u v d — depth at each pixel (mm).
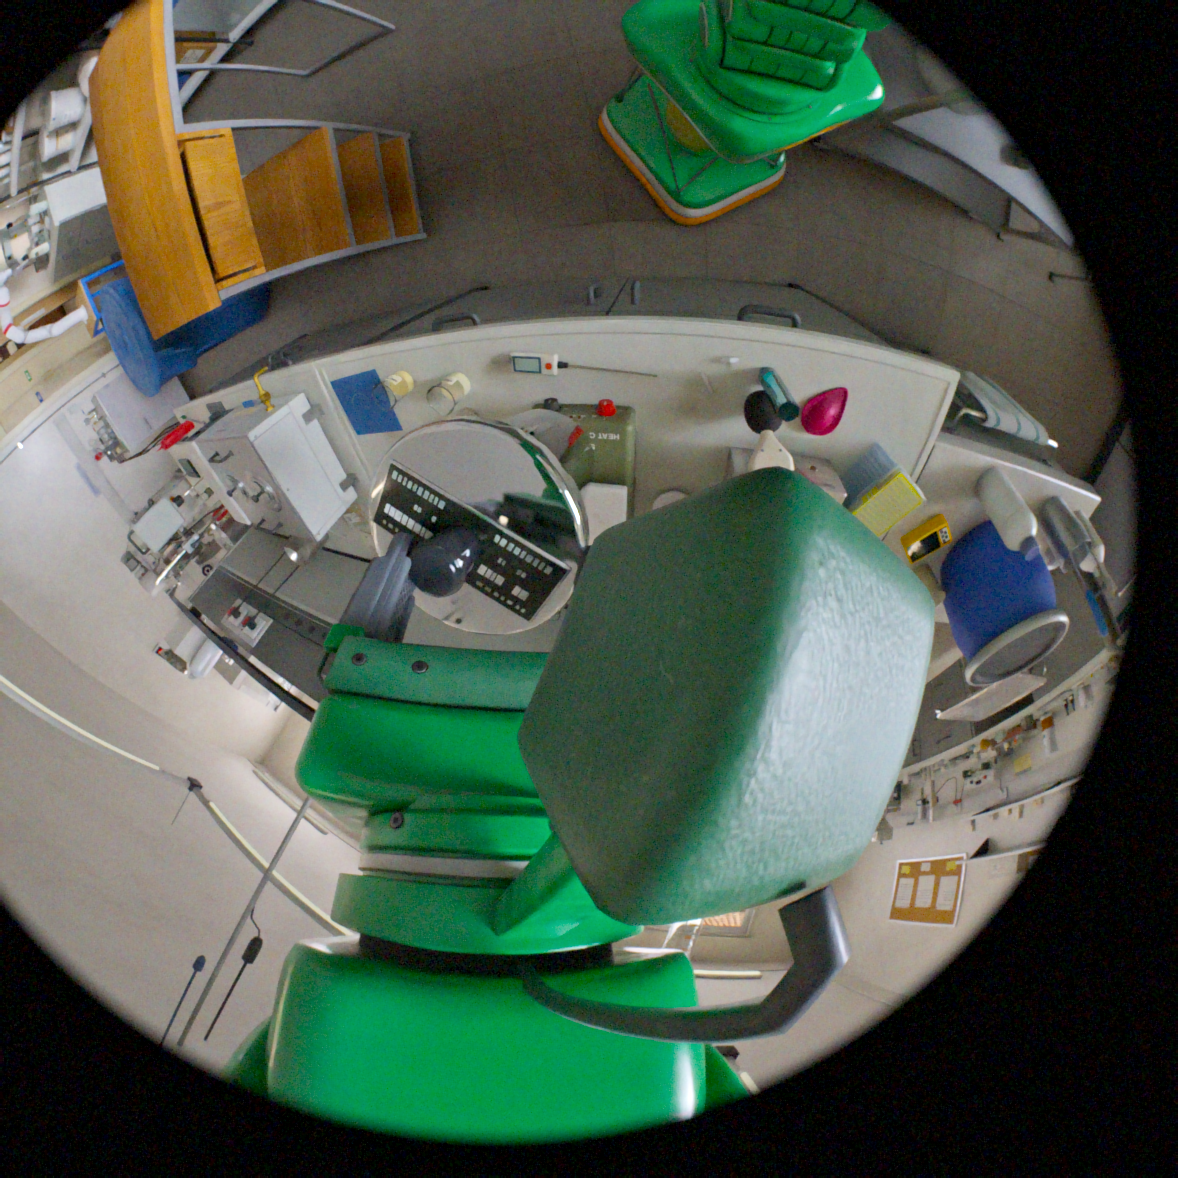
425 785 62
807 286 791
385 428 759
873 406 336
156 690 2805
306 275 1465
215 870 1105
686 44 151
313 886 1646
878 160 300
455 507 177
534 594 181
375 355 629
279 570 1355
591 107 649
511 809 56
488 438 160
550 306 715
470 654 98
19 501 1389
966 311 445
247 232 562
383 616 123
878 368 301
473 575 189
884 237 513
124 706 2204
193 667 1108
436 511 182
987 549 263
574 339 485
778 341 357
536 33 463
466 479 171
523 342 518
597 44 455
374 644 98
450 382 565
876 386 317
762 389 415
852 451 396
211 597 1308
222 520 1407
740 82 148
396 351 607
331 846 2675
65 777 703
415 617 1064
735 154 275
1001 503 212
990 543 259
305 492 810
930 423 290
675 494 581
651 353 455
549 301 767
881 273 602
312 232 847
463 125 799
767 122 195
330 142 619
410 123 817
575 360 509
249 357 2060
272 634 1098
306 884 1621
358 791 59
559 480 157
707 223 814
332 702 78
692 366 442
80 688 1647
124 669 2452
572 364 515
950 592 343
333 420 813
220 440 705
